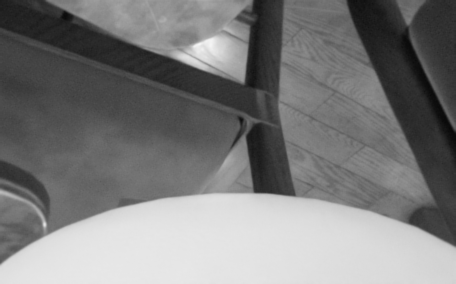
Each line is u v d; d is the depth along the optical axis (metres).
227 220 0.079
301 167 1.572
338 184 1.621
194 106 0.918
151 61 0.929
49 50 0.845
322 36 1.320
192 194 0.966
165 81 0.918
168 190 0.944
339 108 1.453
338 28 1.310
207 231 0.076
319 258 0.072
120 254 0.074
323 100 1.434
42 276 0.075
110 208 0.960
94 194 0.938
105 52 0.897
